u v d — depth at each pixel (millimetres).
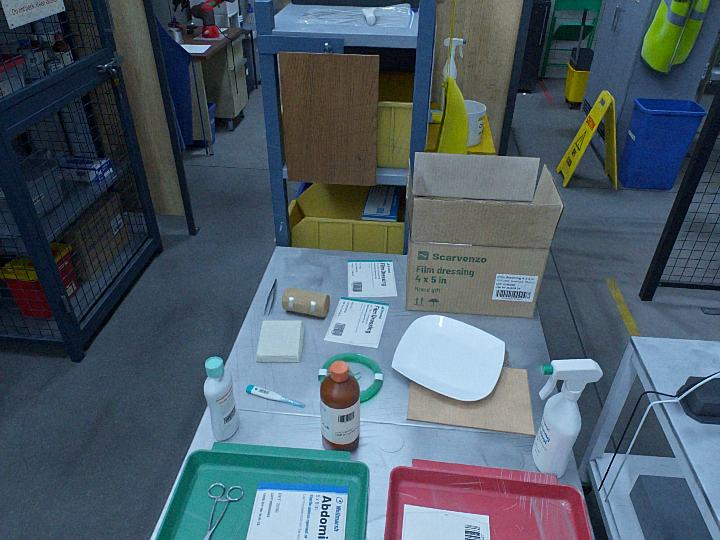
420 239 1189
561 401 876
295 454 935
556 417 879
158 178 3062
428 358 1158
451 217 1146
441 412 1050
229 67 4283
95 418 2128
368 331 1242
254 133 4564
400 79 1571
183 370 2342
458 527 857
